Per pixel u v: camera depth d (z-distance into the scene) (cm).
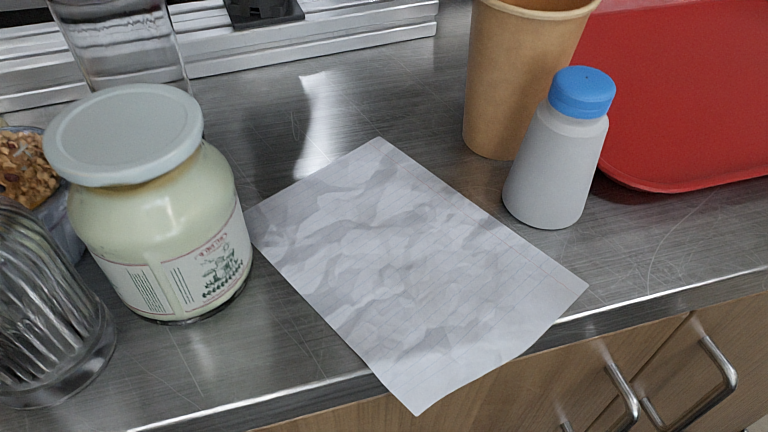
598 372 41.8
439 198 38.9
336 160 41.6
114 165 22.5
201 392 28.2
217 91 48.0
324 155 42.1
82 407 27.5
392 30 53.7
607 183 40.5
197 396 28.1
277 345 30.3
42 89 44.8
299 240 35.7
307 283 33.3
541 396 42.2
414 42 55.1
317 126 44.7
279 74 50.2
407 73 50.8
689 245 36.3
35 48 44.9
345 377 29.1
